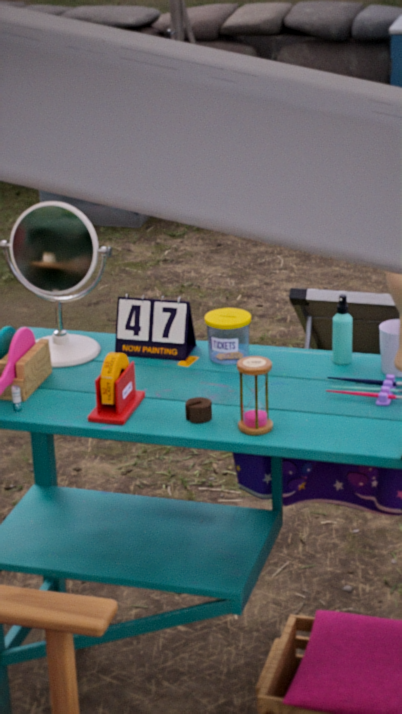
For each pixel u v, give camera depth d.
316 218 0.178
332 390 2.660
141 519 2.919
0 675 2.880
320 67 6.230
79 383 2.728
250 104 0.175
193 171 0.180
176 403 2.629
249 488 2.976
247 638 3.209
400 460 2.398
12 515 2.952
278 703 2.755
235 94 0.175
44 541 2.849
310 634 3.216
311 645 2.876
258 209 0.180
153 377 2.743
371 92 0.174
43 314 5.142
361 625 2.914
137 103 0.179
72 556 2.791
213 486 3.885
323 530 3.645
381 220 0.176
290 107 0.174
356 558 3.513
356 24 6.113
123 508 2.964
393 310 3.992
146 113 0.179
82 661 3.147
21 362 2.640
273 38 6.330
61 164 0.185
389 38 6.188
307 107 0.173
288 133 0.175
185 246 5.808
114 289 5.362
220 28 6.381
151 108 0.179
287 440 2.471
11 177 0.188
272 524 2.883
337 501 3.024
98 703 3.005
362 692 2.717
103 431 2.540
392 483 2.888
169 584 2.686
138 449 4.108
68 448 4.129
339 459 2.430
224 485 3.888
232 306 5.155
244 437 2.488
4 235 6.023
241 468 2.980
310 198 0.177
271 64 0.179
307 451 2.441
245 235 0.183
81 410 2.614
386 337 2.679
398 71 5.399
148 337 2.830
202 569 2.731
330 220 0.178
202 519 2.911
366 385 2.676
